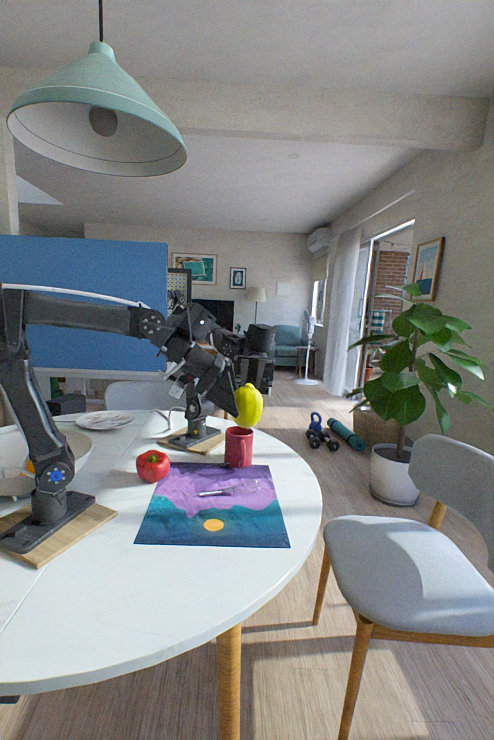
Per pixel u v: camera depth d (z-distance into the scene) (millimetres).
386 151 3207
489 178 2331
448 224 2748
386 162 3444
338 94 2329
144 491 853
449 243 2726
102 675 444
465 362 1966
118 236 6889
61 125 843
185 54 2068
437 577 989
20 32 1953
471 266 2470
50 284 1890
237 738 658
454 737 1022
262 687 1133
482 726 1052
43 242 1847
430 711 1086
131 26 1874
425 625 859
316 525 750
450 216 2727
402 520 1262
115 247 1860
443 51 1953
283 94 2323
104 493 836
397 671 1202
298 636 1314
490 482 994
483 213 2373
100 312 644
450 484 1132
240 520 754
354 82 2254
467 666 1230
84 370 1994
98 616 512
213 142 3182
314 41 1922
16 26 1911
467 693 1142
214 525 733
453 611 884
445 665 1230
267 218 5862
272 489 888
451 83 2221
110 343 1961
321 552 1771
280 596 1491
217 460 1040
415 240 3224
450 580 981
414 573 999
